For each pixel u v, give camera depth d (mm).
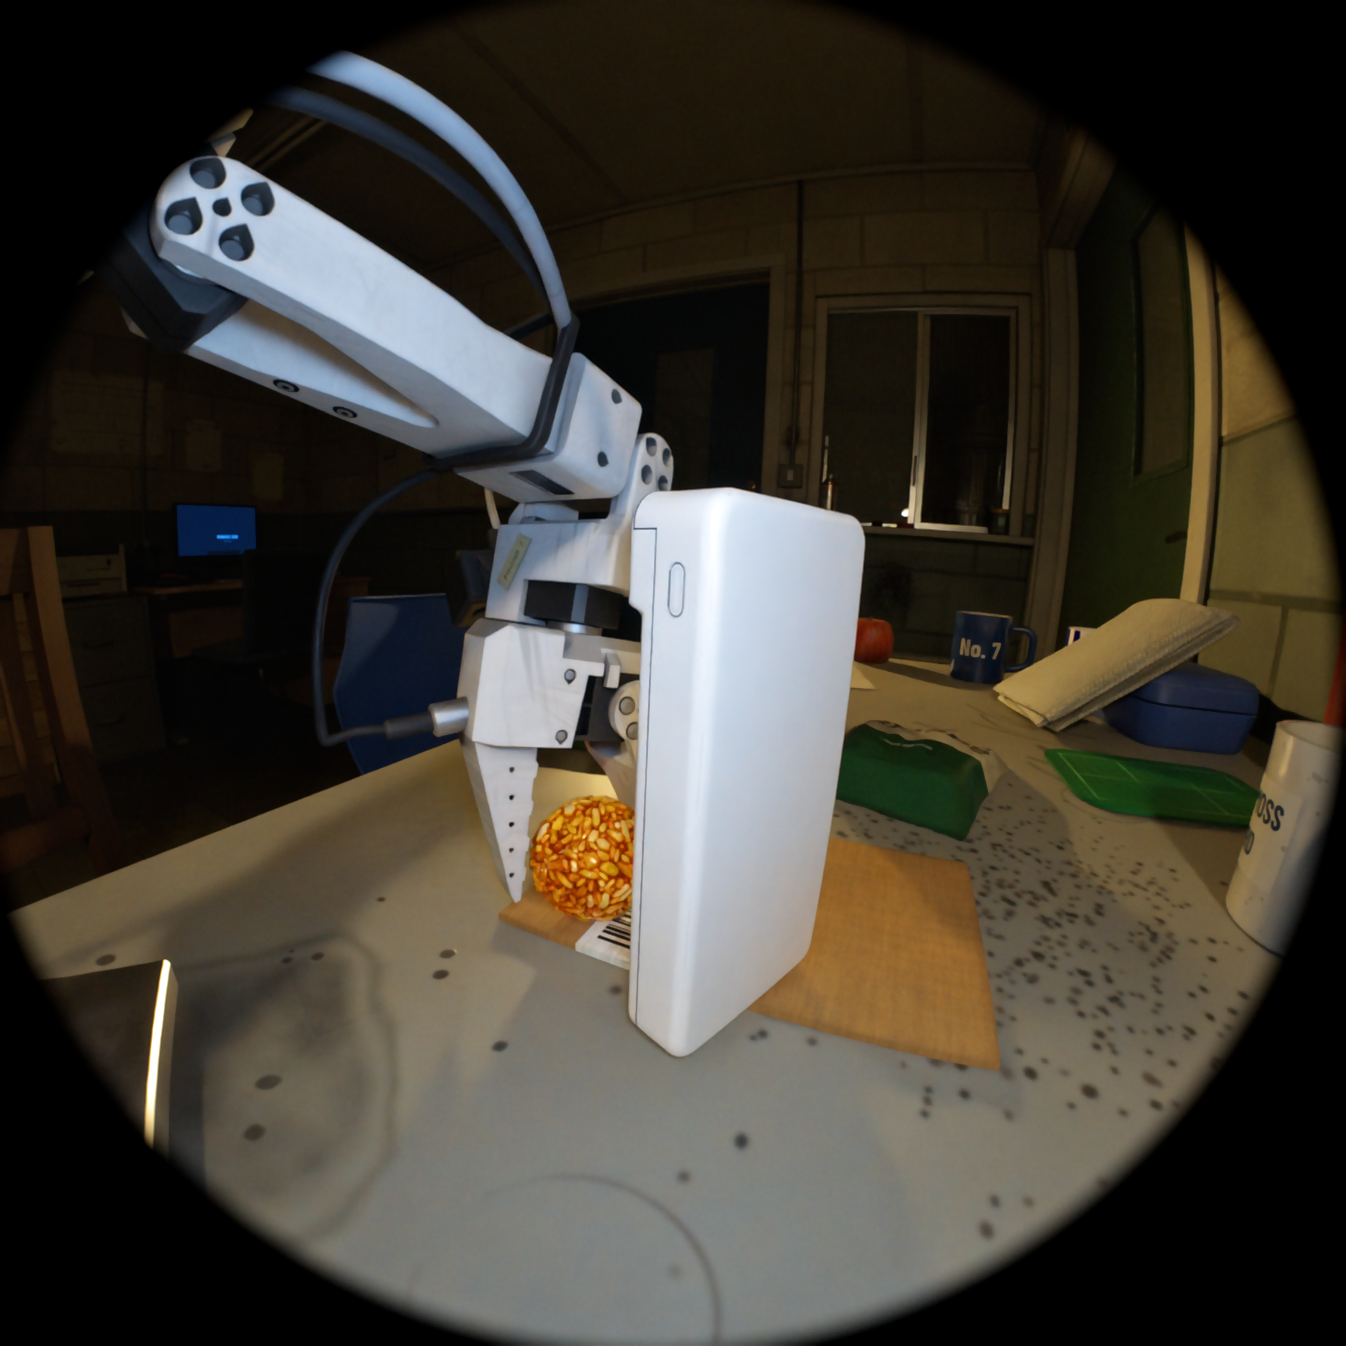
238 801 1692
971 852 257
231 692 2871
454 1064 132
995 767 353
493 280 2338
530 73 1232
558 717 175
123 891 175
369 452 2853
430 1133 109
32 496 1745
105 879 179
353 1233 81
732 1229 91
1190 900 197
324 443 3014
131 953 145
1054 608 1579
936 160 1486
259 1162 91
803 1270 81
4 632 428
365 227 2035
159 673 2462
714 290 2024
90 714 1747
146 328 82
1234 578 549
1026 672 556
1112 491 1184
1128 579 1076
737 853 129
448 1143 108
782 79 1229
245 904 185
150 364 2124
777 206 1776
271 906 187
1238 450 528
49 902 155
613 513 172
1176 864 229
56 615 483
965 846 263
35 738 463
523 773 177
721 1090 129
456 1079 127
